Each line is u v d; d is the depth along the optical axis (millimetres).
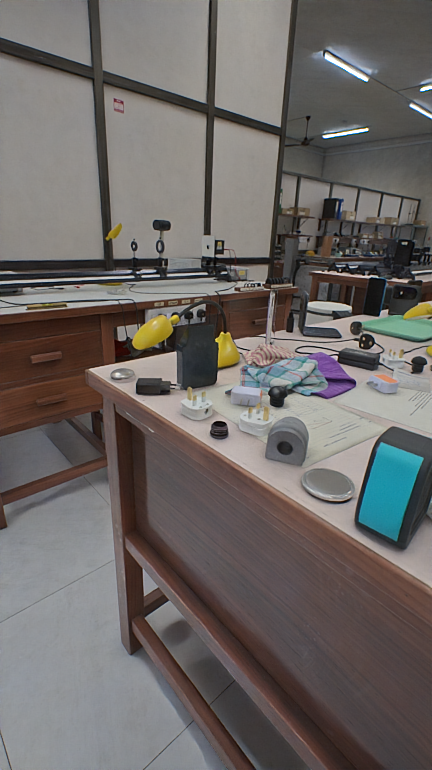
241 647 711
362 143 10305
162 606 1277
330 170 11133
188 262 2467
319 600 537
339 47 5222
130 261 3145
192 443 574
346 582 492
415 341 1183
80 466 1755
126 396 710
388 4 4224
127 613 1057
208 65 3102
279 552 578
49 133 2518
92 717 979
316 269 5249
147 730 959
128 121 2825
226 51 3173
